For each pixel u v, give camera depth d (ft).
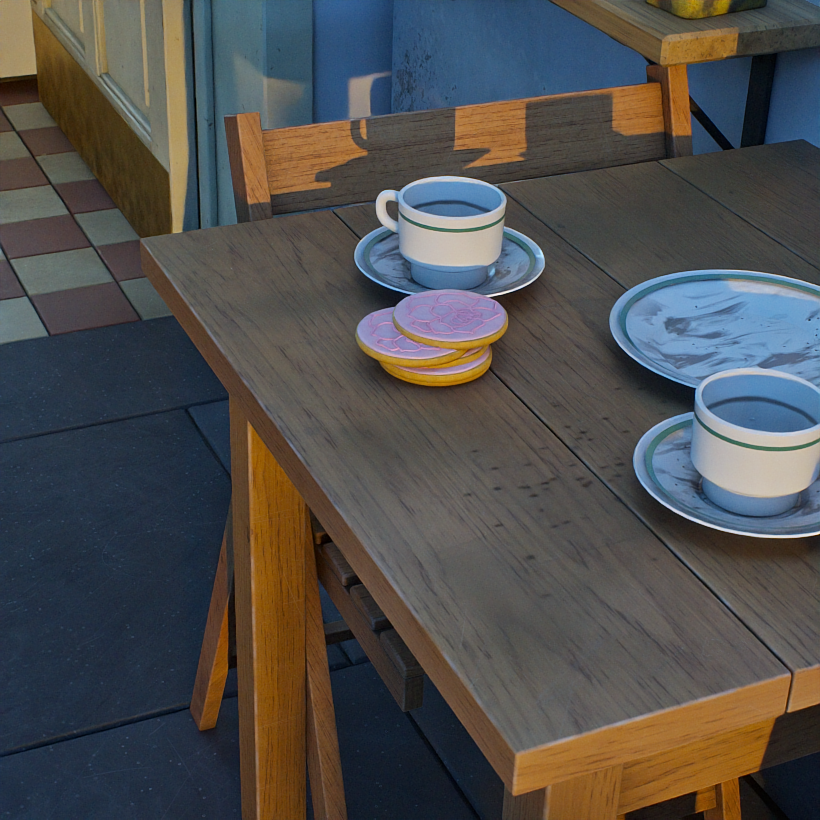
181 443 7.974
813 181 4.644
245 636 4.616
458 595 2.925
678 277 3.932
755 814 5.909
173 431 8.068
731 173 4.677
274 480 4.319
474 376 3.593
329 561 4.558
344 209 4.379
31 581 6.982
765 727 3.158
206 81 8.263
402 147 4.595
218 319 3.812
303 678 4.692
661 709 2.676
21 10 11.855
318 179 4.516
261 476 4.296
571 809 2.960
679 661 2.783
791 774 5.804
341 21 7.640
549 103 4.746
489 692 2.700
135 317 9.092
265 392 3.527
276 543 4.421
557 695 2.698
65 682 6.424
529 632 2.839
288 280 4.000
